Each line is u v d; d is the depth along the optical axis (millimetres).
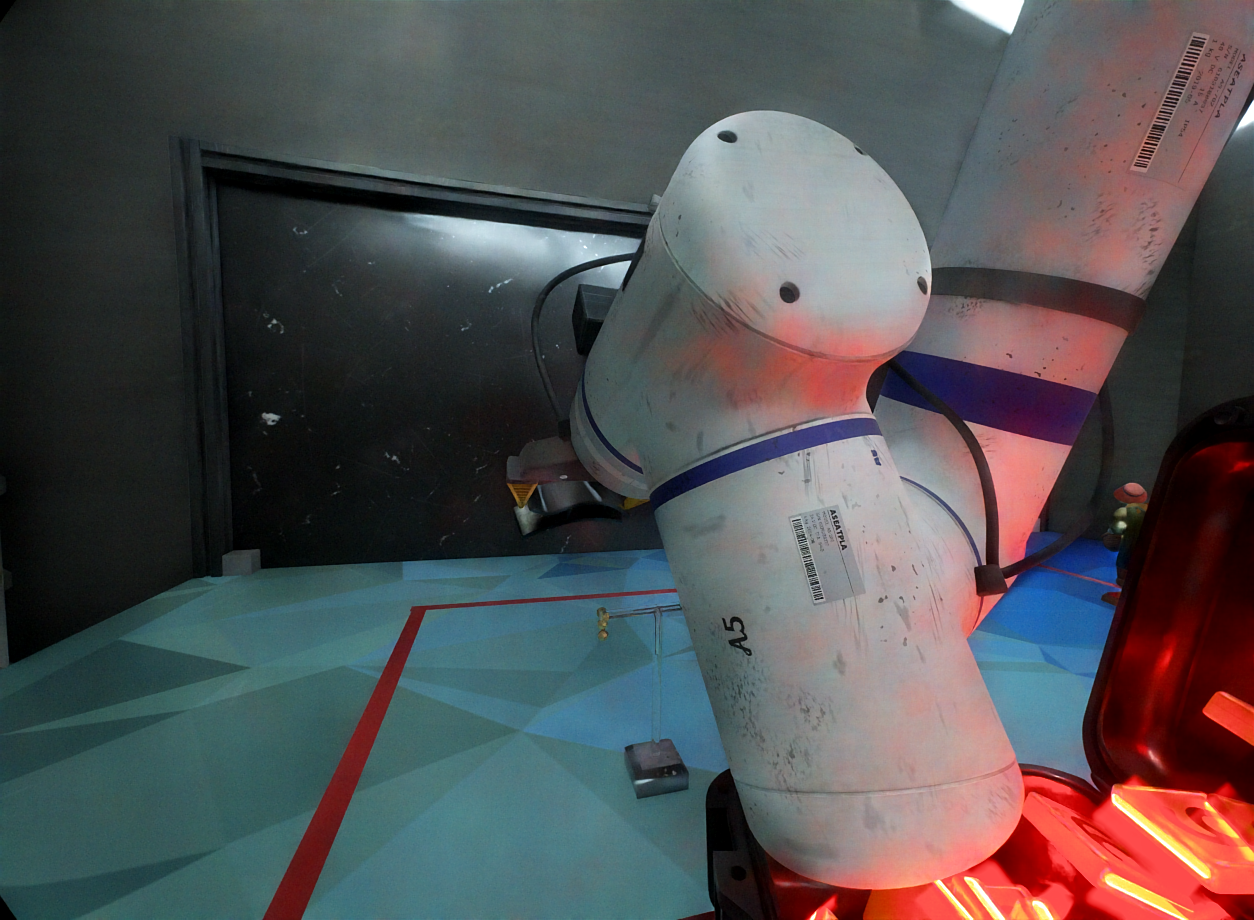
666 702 486
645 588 831
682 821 339
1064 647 626
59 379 889
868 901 265
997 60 1436
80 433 902
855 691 155
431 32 1019
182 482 948
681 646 612
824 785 154
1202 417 275
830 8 1274
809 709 158
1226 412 268
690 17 1171
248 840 321
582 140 1118
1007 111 240
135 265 908
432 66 1023
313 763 391
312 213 885
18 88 849
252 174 828
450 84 1034
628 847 317
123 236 901
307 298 891
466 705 474
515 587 823
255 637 616
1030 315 233
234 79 932
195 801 354
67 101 869
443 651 586
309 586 808
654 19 1147
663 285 168
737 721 176
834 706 155
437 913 274
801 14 1252
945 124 1401
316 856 309
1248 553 265
